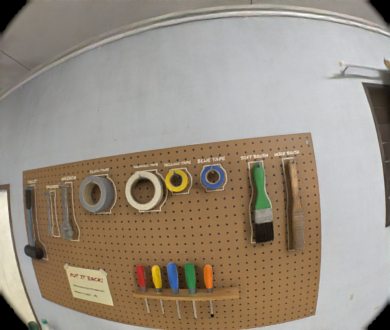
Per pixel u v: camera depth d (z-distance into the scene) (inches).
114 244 25.00
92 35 30.11
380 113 24.20
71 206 26.60
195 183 24.61
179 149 25.39
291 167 21.98
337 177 22.97
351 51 24.57
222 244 23.27
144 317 23.09
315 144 23.94
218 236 23.46
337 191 22.75
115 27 29.75
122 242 24.89
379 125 23.52
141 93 28.04
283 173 23.36
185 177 23.33
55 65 31.85
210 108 26.36
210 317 22.05
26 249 24.41
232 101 26.10
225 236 23.35
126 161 26.16
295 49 25.90
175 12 28.76
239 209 23.55
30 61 30.22
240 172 24.08
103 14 25.70
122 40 30.22
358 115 23.39
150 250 24.28
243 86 26.17
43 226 27.05
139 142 27.08
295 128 24.56
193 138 26.15
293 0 24.83
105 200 23.77
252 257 22.57
